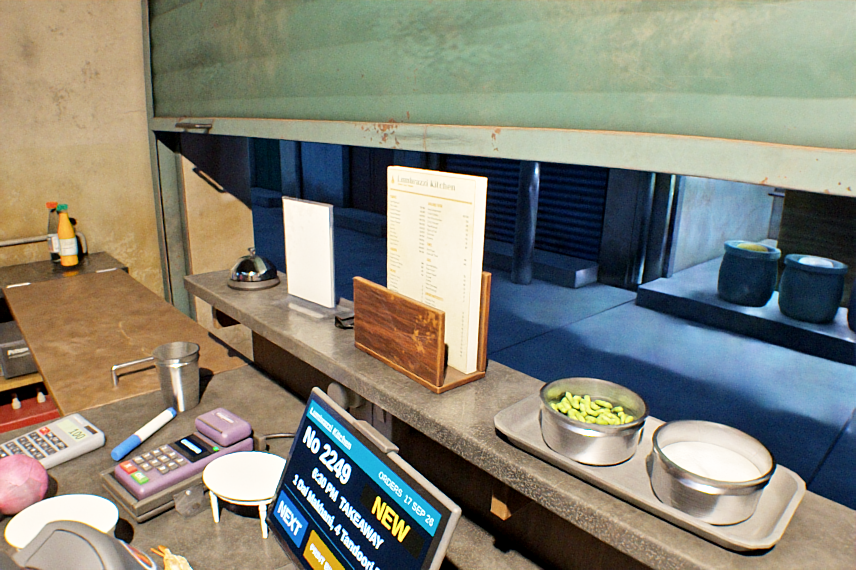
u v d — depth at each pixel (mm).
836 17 463
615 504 422
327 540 535
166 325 1317
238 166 1962
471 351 610
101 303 1457
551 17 677
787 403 2926
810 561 359
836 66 467
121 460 797
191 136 1832
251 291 914
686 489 392
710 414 2826
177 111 1597
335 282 4959
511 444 499
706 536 378
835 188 467
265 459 706
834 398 2974
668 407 2897
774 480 431
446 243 604
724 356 3544
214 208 1941
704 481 378
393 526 474
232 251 2021
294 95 1134
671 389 3095
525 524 642
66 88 1795
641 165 603
